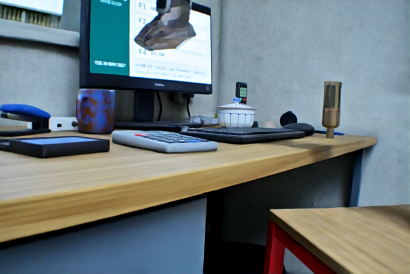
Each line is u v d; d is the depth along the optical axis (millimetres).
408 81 1212
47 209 228
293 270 1517
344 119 1366
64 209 239
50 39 944
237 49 1630
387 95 1262
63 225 239
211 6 1593
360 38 1306
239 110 1021
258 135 718
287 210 614
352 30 1322
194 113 1570
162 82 1055
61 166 333
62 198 237
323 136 1093
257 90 1583
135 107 1068
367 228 517
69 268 271
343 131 1371
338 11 1348
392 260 391
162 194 323
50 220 230
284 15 1486
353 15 1314
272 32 1524
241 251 1288
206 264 1189
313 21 1413
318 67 1415
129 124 952
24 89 928
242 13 1604
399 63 1226
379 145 1290
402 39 1212
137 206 298
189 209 395
